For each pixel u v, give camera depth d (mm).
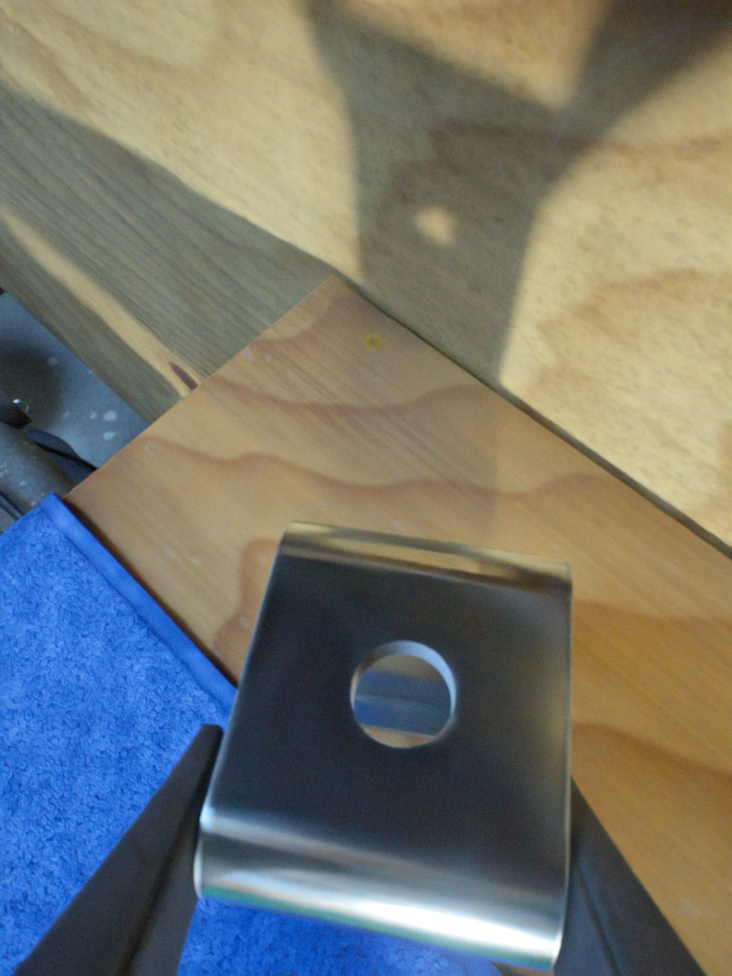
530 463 248
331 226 272
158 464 255
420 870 88
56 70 364
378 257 263
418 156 205
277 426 260
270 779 93
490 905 86
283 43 213
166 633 222
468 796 92
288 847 90
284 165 265
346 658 102
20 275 1079
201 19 236
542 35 149
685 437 209
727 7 120
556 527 237
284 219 297
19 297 1327
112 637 222
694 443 208
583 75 148
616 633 220
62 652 221
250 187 299
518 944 87
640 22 132
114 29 286
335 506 244
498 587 108
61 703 214
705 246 157
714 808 196
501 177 187
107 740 208
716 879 189
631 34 135
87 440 1268
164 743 207
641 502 239
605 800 199
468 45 164
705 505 225
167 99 296
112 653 220
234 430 260
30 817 200
